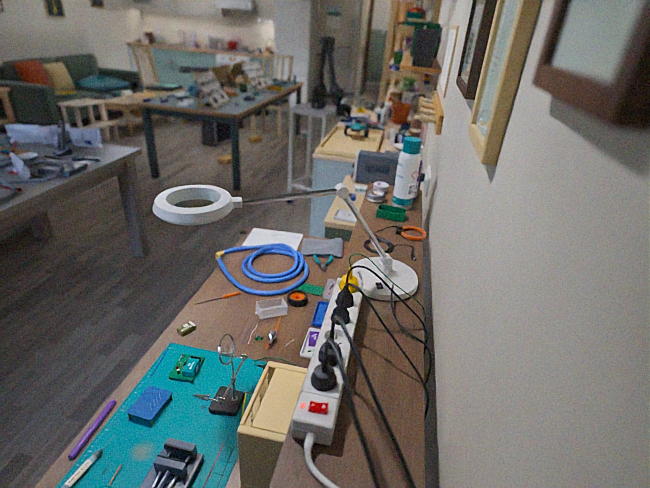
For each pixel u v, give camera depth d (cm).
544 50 36.0
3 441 160.0
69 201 351.1
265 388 81.7
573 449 24.8
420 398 65.3
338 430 59.2
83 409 174.9
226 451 83.2
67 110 511.1
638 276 21.2
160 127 581.5
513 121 50.4
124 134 538.4
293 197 78.0
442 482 57.6
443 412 64.5
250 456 69.9
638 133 23.2
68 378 188.5
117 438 84.0
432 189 143.0
